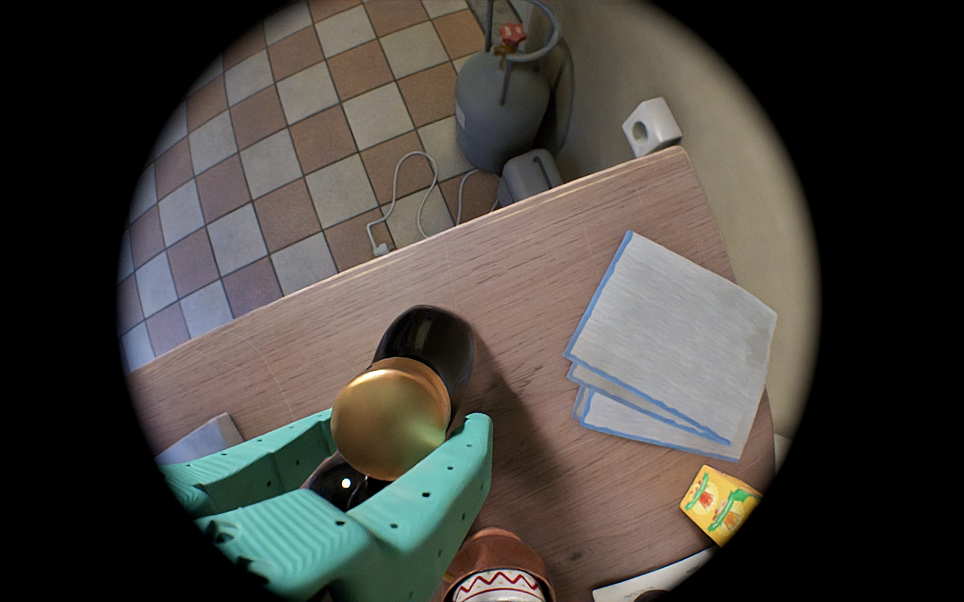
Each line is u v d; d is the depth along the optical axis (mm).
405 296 218
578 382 215
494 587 154
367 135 962
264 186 960
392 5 968
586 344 215
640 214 219
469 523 66
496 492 217
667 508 217
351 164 961
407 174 961
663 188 219
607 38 470
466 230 219
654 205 219
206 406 217
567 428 218
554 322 218
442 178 962
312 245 958
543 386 218
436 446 78
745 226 384
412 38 966
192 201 958
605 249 219
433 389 80
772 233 343
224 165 960
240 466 68
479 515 217
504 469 217
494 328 218
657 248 211
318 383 217
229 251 957
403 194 961
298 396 217
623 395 214
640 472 217
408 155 957
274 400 217
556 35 503
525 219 219
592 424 215
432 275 218
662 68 398
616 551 217
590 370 214
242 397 217
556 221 219
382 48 967
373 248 959
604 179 219
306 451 88
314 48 965
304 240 958
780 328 377
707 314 214
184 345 217
